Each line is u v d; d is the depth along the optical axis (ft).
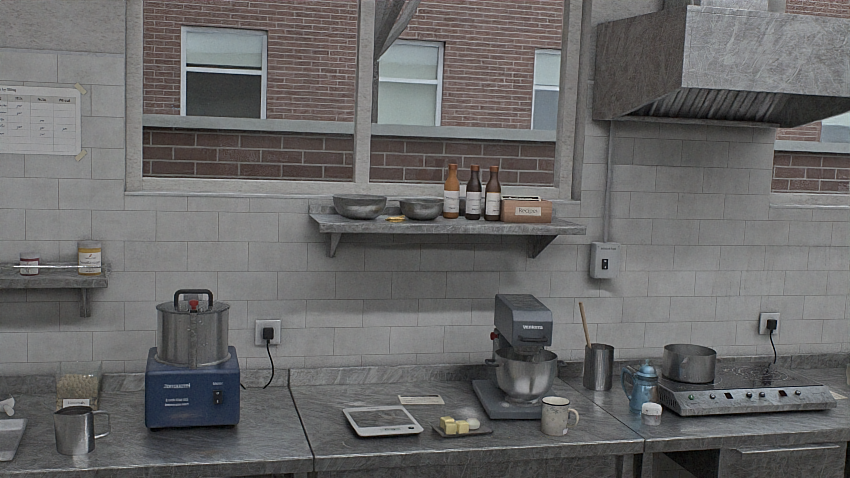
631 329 11.442
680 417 9.817
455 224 9.715
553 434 9.045
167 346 8.807
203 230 9.969
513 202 10.116
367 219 9.811
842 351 12.290
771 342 11.854
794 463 9.596
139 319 9.924
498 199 10.182
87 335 9.810
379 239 10.477
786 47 9.153
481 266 10.831
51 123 9.433
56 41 9.363
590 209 11.085
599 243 11.016
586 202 11.059
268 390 10.179
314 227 10.270
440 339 10.824
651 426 9.477
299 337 10.395
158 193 9.786
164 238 9.877
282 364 10.387
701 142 11.340
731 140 11.441
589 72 10.867
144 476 7.886
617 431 9.275
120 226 9.746
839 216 11.992
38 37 9.316
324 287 10.390
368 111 10.552
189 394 8.675
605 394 10.565
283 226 10.182
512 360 9.462
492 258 10.852
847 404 10.547
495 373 10.289
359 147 10.582
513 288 10.970
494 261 10.864
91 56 9.448
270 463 8.151
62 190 9.552
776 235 11.789
